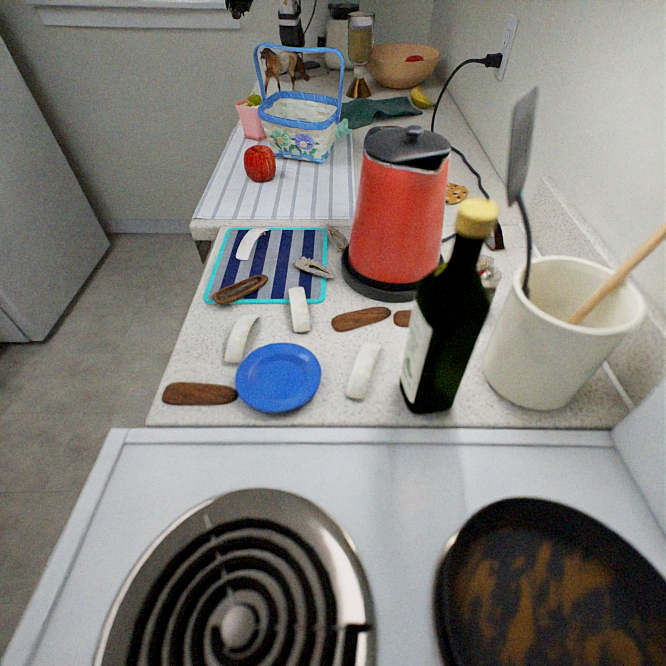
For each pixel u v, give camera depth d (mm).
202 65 1814
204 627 354
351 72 1559
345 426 490
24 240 1672
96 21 1700
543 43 765
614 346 415
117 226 2416
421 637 348
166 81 1862
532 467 451
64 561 388
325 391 522
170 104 1932
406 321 597
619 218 554
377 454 463
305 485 439
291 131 924
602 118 593
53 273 1833
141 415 1550
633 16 541
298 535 391
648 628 337
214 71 1829
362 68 1307
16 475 1395
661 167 487
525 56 835
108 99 1923
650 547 397
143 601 356
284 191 903
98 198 2297
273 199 879
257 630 352
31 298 1706
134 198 2292
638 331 491
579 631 335
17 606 1138
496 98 980
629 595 351
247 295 651
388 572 381
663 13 493
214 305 641
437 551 393
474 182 923
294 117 1036
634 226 527
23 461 1429
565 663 321
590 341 399
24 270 1670
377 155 519
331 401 511
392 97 1349
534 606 346
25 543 1246
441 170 523
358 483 440
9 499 1339
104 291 2065
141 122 1994
